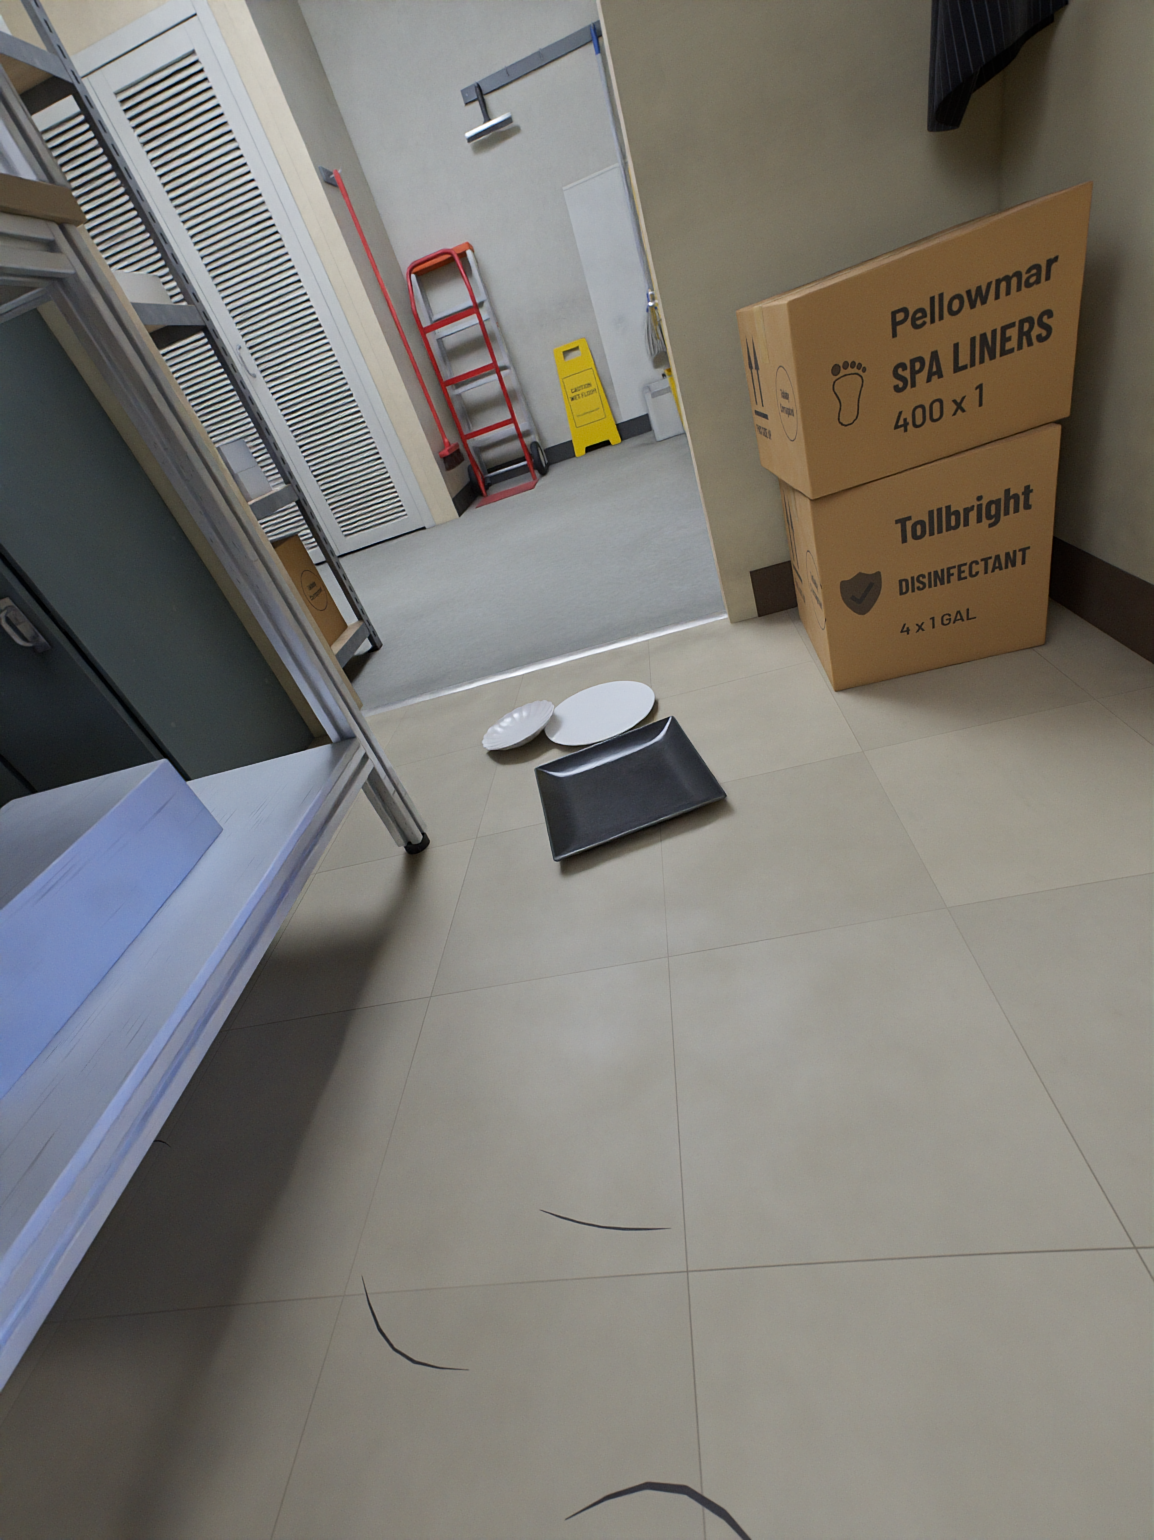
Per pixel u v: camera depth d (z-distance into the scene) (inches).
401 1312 21.41
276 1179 26.74
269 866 28.98
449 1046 29.47
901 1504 15.19
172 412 29.61
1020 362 32.49
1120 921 24.48
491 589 88.67
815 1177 20.82
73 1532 19.64
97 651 43.83
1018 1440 15.41
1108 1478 14.63
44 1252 17.89
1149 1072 20.36
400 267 145.48
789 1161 21.42
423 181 137.25
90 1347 23.77
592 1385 18.45
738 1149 22.20
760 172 40.01
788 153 39.50
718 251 42.18
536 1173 23.66
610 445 162.43
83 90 55.60
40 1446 21.76
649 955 30.15
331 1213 24.85
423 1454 18.46
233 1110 30.32
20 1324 17.14
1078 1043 21.59
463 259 144.13
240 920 26.63
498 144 133.52
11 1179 19.09
